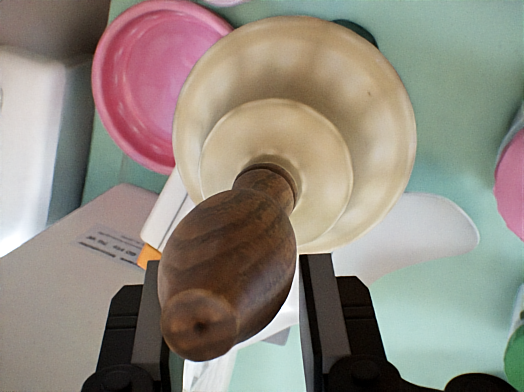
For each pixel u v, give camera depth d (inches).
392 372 5.63
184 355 5.47
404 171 11.07
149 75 23.97
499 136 21.55
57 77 20.85
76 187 26.68
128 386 5.50
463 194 22.34
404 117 10.87
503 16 20.61
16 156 21.48
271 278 5.94
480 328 23.36
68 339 16.55
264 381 26.35
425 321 23.85
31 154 21.34
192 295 5.36
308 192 9.15
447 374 24.14
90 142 25.83
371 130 10.37
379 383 5.54
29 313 17.04
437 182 22.47
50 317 17.07
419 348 24.18
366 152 10.17
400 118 10.83
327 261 6.94
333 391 5.48
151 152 24.19
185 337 5.43
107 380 5.54
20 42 22.39
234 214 6.20
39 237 19.82
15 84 20.80
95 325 17.16
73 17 24.50
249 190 7.01
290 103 9.22
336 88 10.16
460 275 23.07
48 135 21.35
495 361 23.51
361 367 5.59
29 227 22.19
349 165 9.31
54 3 23.31
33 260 18.86
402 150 10.93
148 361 5.86
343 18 21.95
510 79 21.02
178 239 6.08
